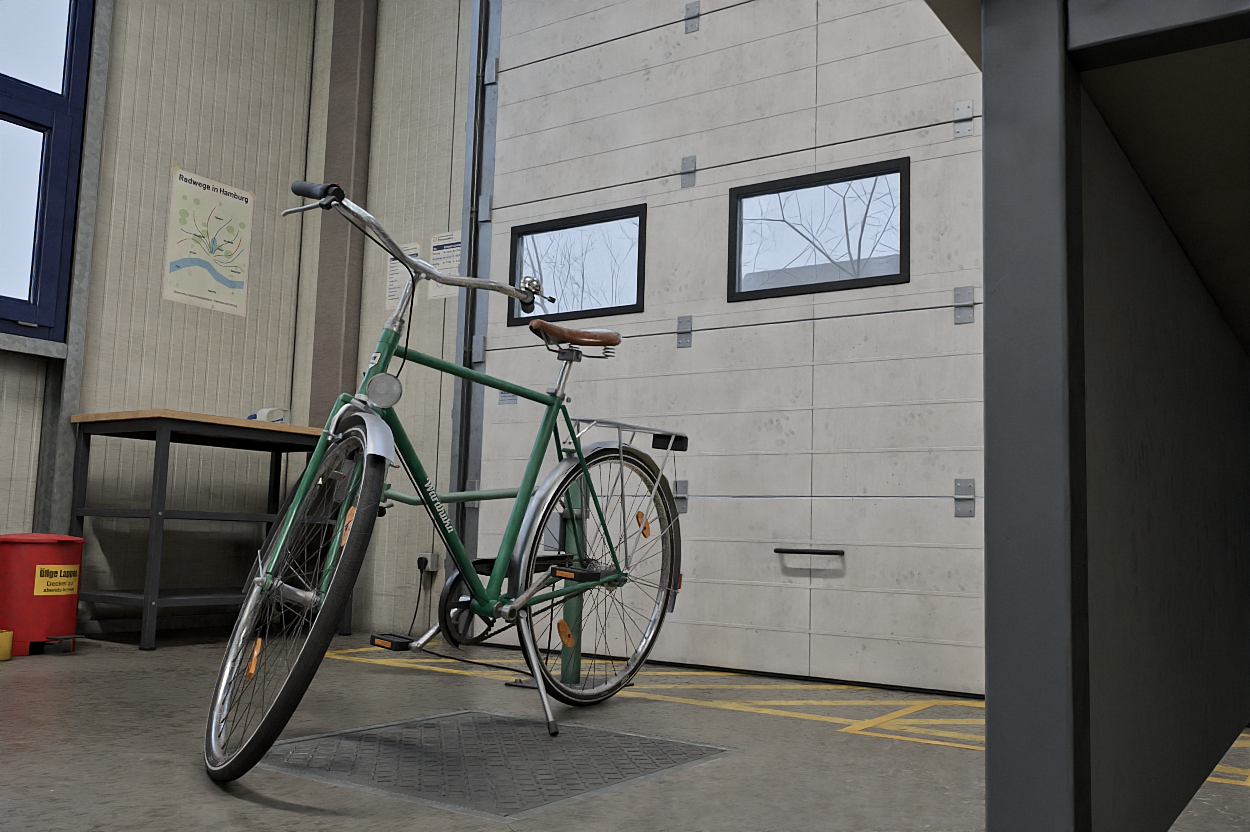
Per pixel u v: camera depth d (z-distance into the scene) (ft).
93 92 14.301
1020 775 1.635
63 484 13.789
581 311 13.837
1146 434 2.624
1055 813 1.603
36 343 13.584
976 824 5.806
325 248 16.728
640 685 10.881
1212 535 3.651
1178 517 3.016
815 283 12.032
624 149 13.748
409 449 7.525
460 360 14.784
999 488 1.697
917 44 11.671
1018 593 1.665
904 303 11.446
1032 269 1.704
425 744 7.555
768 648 11.907
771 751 7.659
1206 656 3.410
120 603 12.995
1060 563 1.635
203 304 16.048
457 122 15.866
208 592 14.283
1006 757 1.649
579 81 14.285
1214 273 3.599
